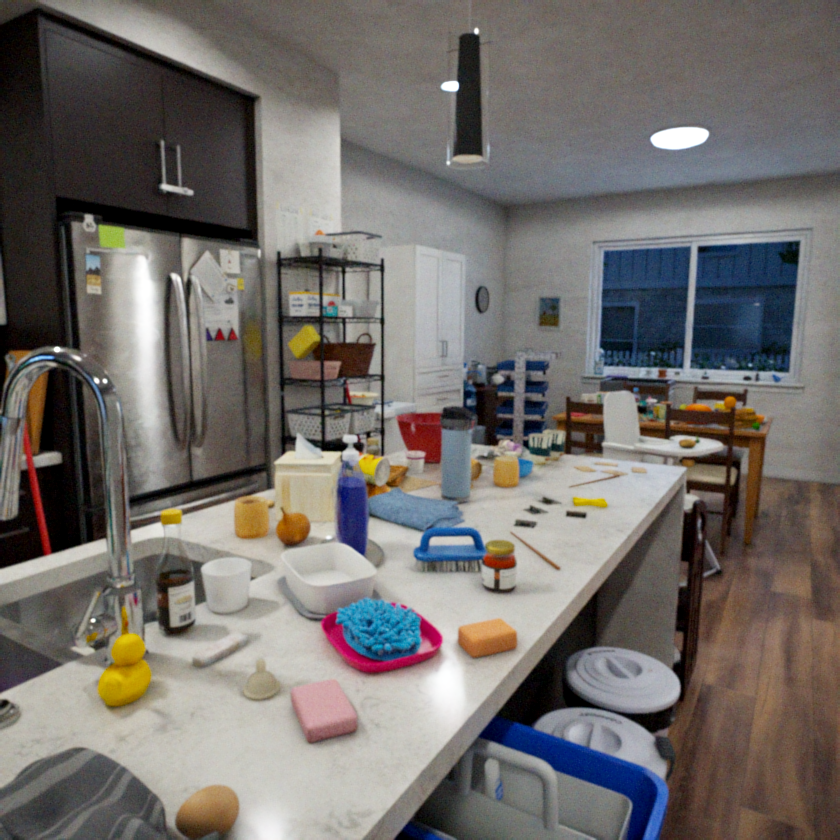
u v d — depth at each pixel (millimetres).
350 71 3388
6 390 860
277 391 3219
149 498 2587
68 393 2339
